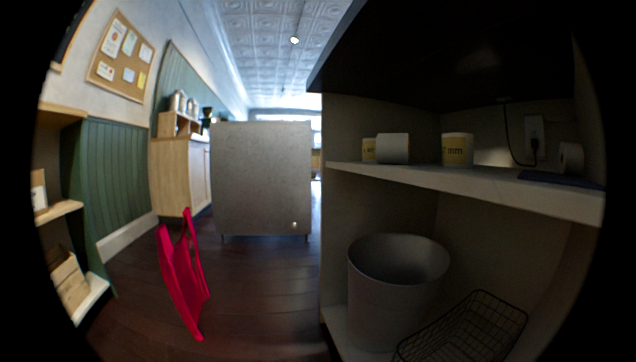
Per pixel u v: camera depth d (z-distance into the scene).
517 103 0.291
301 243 1.374
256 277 0.891
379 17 0.179
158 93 1.293
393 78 0.382
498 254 0.354
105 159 0.645
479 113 0.457
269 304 0.685
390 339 0.316
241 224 1.243
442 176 0.151
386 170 0.247
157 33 0.943
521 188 0.070
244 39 3.079
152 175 1.323
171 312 0.448
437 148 0.657
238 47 3.349
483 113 0.439
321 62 0.349
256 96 7.192
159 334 0.292
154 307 0.420
